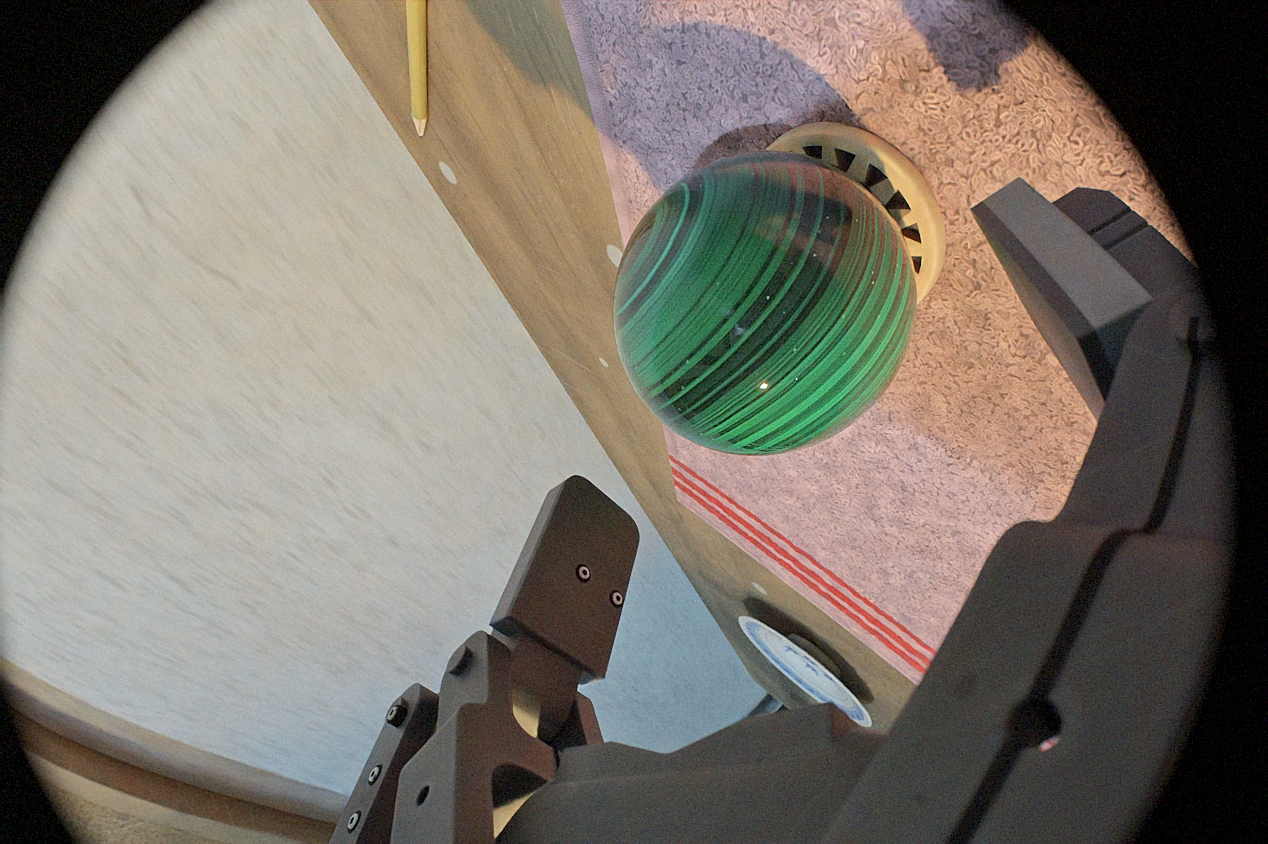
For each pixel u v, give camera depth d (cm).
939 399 14.7
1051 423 12.3
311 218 29.6
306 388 33.4
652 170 16.2
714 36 11.2
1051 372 11.4
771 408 10.0
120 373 26.8
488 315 38.8
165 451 29.8
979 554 18.5
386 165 30.8
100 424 27.1
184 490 31.3
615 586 10.9
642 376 11.2
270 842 42.0
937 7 7.6
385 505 40.1
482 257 33.9
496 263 32.9
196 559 33.2
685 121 13.8
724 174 9.6
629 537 11.8
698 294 9.4
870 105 9.9
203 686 36.7
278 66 25.2
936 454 16.5
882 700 42.8
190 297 27.5
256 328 30.3
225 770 40.3
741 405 10.1
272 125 26.4
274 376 32.0
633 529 12.0
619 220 19.6
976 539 18.0
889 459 18.5
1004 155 8.8
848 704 45.8
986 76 7.9
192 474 31.2
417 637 46.9
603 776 5.1
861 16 8.7
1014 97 7.8
